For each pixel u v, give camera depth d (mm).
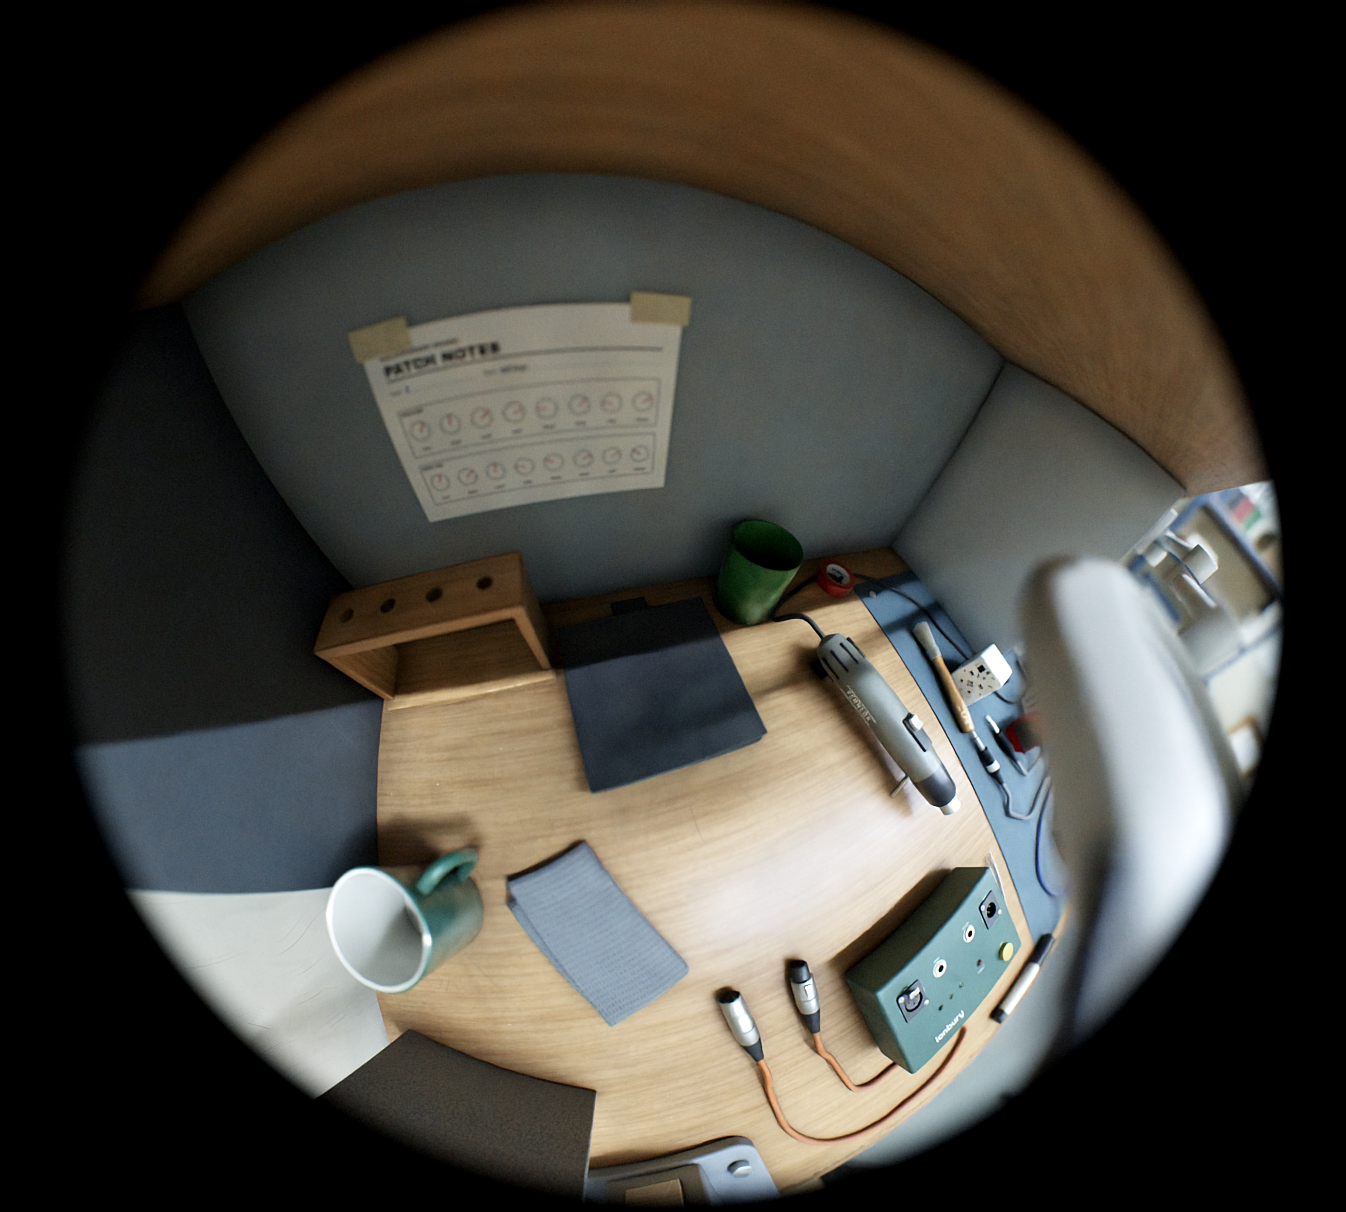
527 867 185
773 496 322
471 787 218
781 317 170
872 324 179
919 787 214
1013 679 332
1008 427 246
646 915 172
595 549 309
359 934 81
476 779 223
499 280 112
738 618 348
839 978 128
